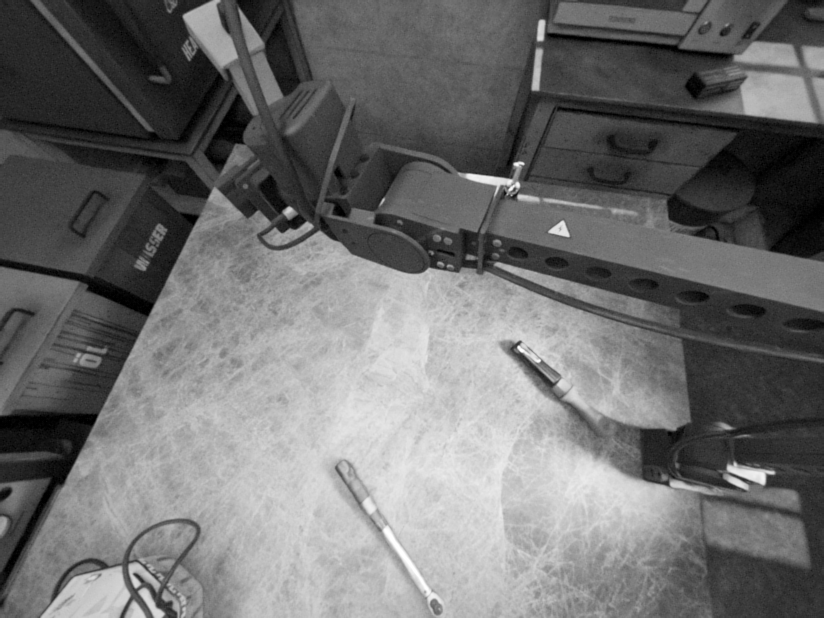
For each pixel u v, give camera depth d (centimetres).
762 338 145.5
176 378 68.3
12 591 55.7
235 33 17.0
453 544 57.0
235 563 56.6
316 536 57.8
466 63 127.3
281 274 76.7
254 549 57.3
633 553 56.1
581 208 81.9
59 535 58.6
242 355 69.9
